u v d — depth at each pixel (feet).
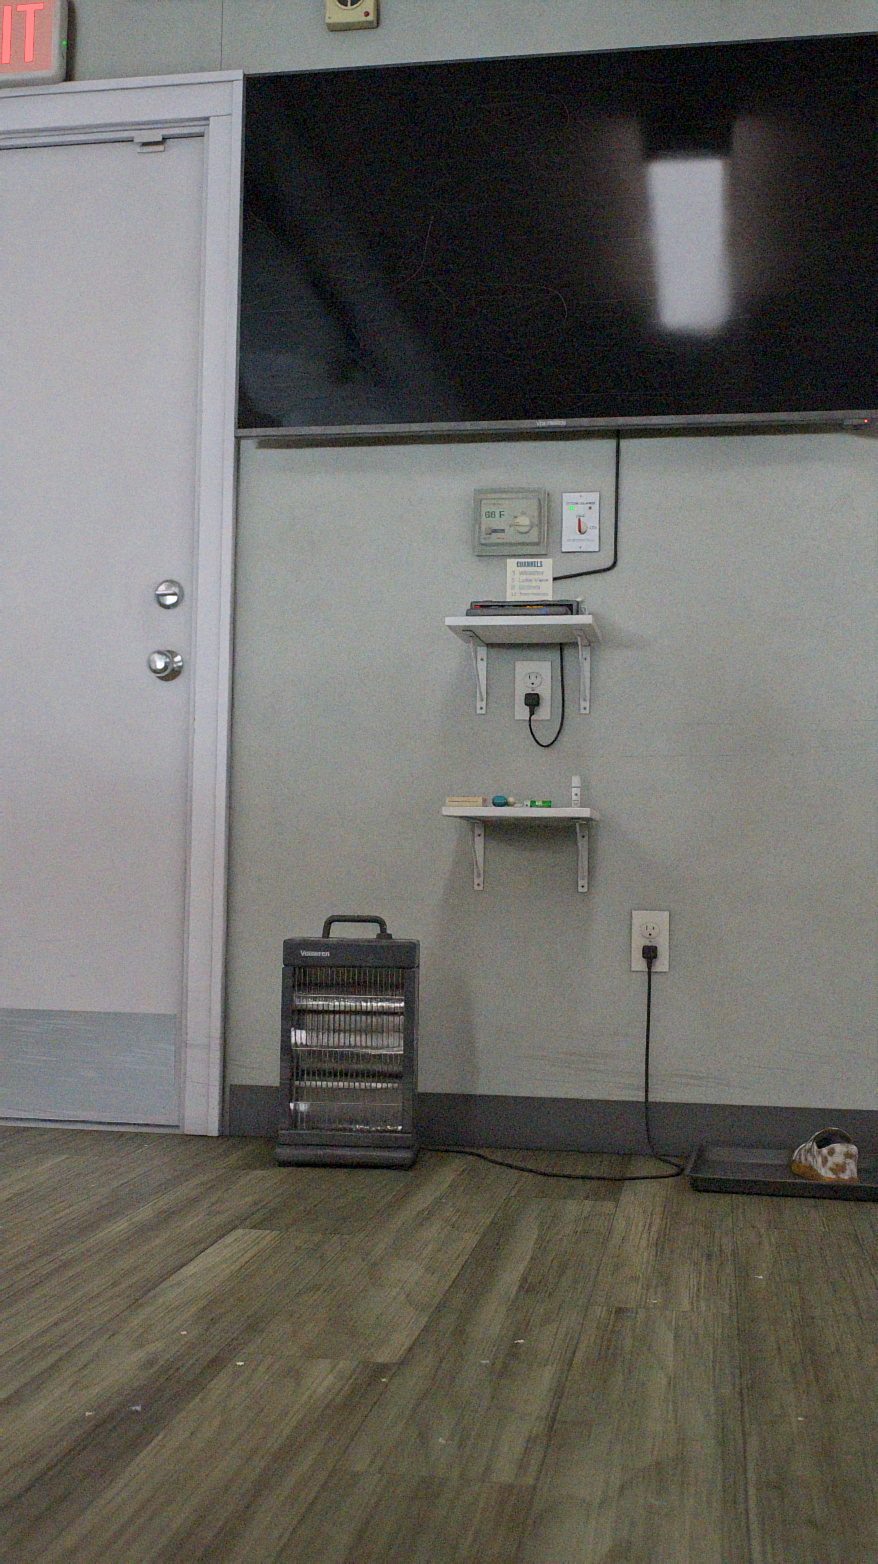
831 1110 9.762
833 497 9.970
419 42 10.583
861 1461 4.813
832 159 9.769
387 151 10.248
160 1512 4.353
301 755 10.453
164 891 10.661
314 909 10.382
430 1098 10.179
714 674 10.034
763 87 9.864
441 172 10.180
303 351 10.269
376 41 10.633
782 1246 7.569
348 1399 5.305
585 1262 7.205
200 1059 10.391
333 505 10.508
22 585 10.950
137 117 10.821
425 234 10.175
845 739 9.878
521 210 10.079
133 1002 10.656
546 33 10.441
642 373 9.894
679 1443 4.945
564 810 9.308
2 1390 5.331
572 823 10.132
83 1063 10.687
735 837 9.958
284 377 10.281
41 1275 6.818
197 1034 10.404
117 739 10.774
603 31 10.377
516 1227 7.884
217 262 10.670
